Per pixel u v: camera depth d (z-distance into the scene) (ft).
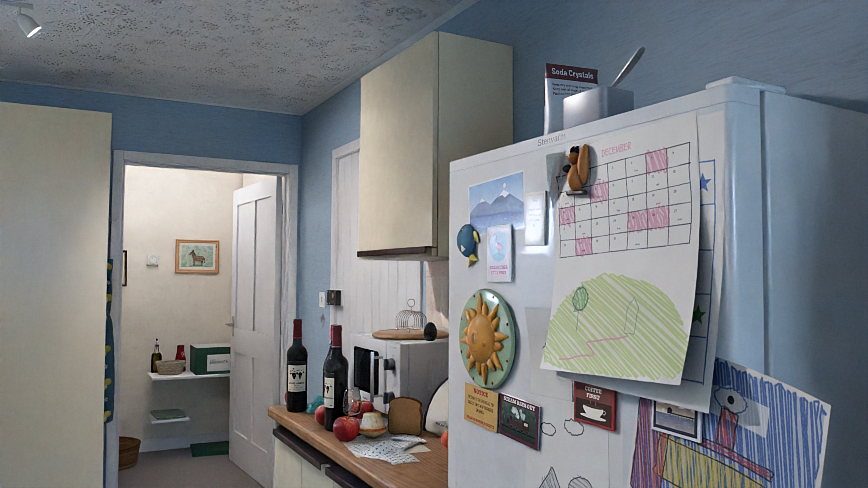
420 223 7.253
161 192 17.846
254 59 10.607
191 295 18.113
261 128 13.905
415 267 9.483
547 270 3.739
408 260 8.871
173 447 17.696
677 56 5.551
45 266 10.251
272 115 14.025
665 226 2.999
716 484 2.734
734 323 2.702
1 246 9.980
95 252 10.594
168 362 17.485
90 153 10.610
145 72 11.284
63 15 8.758
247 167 13.692
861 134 3.182
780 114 2.884
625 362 3.024
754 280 2.757
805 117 2.970
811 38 4.534
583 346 3.321
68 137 10.468
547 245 3.745
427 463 5.722
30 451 10.053
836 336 3.021
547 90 4.844
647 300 3.018
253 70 11.182
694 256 2.828
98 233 10.625
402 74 7.746
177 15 8.787
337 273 12.255
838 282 3.043
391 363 7.348
